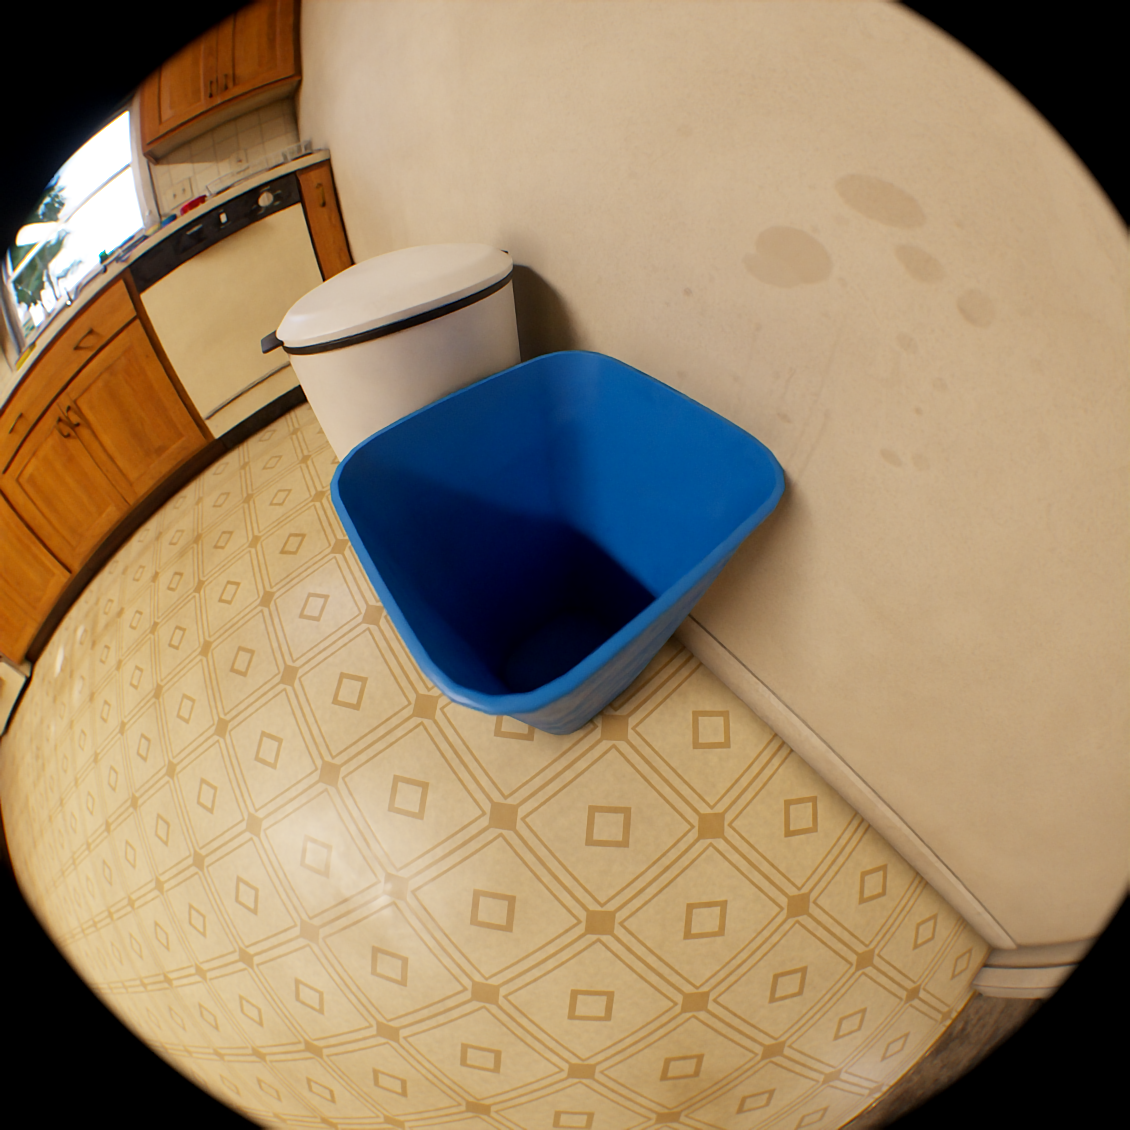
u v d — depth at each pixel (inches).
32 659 19.27
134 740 19.46
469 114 10.94
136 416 26.86
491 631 23.60
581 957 15.13
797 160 5.57
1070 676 5.11
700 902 16.86
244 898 14.37
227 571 31.12
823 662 16.46
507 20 4.82
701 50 3.92
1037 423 4.58
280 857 17.14
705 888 17.37
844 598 13.68
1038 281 2.55
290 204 25.53
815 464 11.87
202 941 10.26
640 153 8.56
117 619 27.14
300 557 31.85
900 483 9.41
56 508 19.73
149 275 17.46
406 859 18.49
